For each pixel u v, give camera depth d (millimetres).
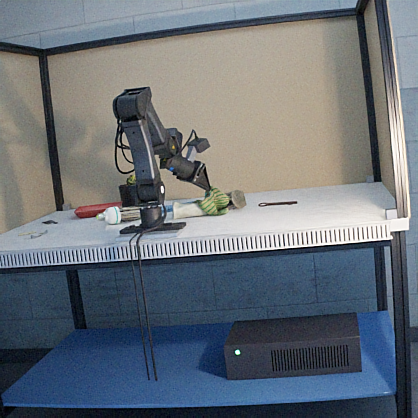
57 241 2073
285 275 2992
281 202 2337
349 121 2696
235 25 2686
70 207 2919
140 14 2932
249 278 3018
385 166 2410
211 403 2014
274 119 2743
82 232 2207
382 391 1934
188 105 2790
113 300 3126
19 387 2273
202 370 2303
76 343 2740
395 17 2775
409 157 2846
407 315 1843
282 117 2736
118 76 2819
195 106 2786
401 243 1820
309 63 2690
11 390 2247
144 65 2796
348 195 2388
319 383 2066
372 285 2942
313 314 2997
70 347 2693
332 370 2124
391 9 2773
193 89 2778
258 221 2039
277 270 2995
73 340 2785
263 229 1889
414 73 2795
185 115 2797
